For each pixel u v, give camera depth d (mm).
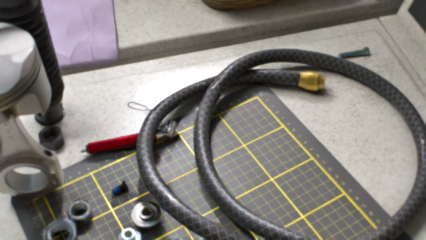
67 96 653
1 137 500
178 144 600
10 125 491
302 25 801
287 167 578
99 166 583
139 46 754
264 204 549
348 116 626
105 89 660
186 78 670
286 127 614
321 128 615
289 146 596
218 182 547
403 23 768
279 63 684
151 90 658
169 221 538
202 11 795
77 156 595
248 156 588
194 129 596
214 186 544
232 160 585
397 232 512
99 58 735
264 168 578
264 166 580
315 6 799
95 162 586
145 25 777
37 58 441
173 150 595
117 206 550
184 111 635
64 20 783
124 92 656
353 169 579
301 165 580
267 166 579
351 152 593
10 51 434
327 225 533
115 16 791
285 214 542
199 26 774
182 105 641
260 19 782
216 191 540
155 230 532
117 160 588
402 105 617
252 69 654
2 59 429
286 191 559
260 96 645
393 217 520
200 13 792
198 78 670
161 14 792
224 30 772
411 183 566
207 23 778
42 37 546
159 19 785
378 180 569
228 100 642
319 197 554
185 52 782
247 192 559
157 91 656
